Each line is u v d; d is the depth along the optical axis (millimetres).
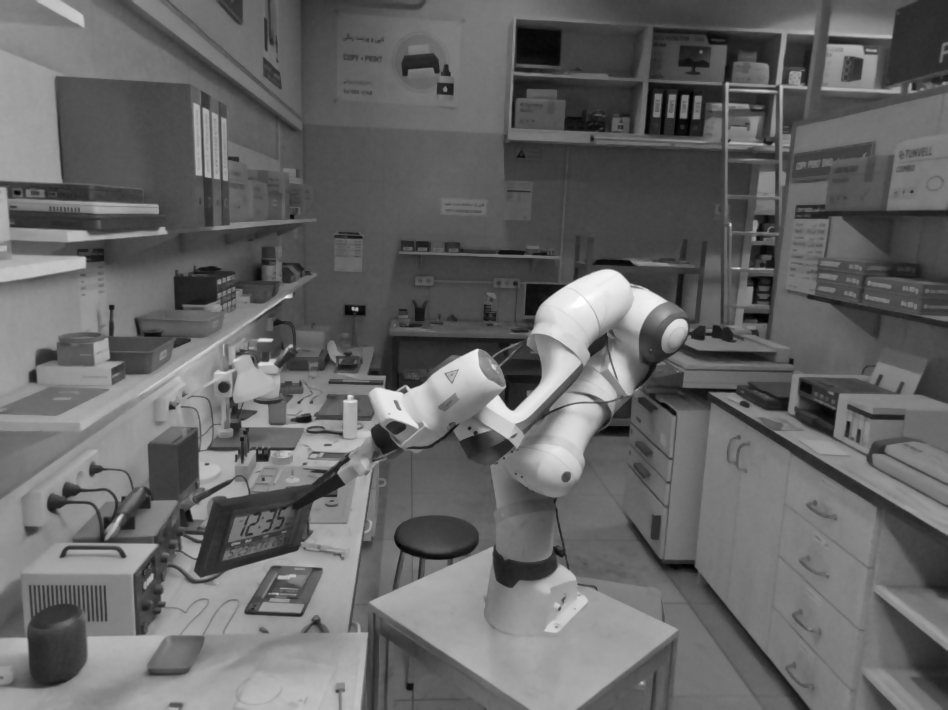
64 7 1002
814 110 3571
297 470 2320
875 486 2047
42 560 1394
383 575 3230
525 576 1321
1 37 1415
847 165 2806
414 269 5542
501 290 5622
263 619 1482
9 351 1428
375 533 3646
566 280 5645
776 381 3195
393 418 1026
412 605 1421
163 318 2233
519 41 5149
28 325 1496
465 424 1135
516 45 5150
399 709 2370
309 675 1153
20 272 938
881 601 2065
